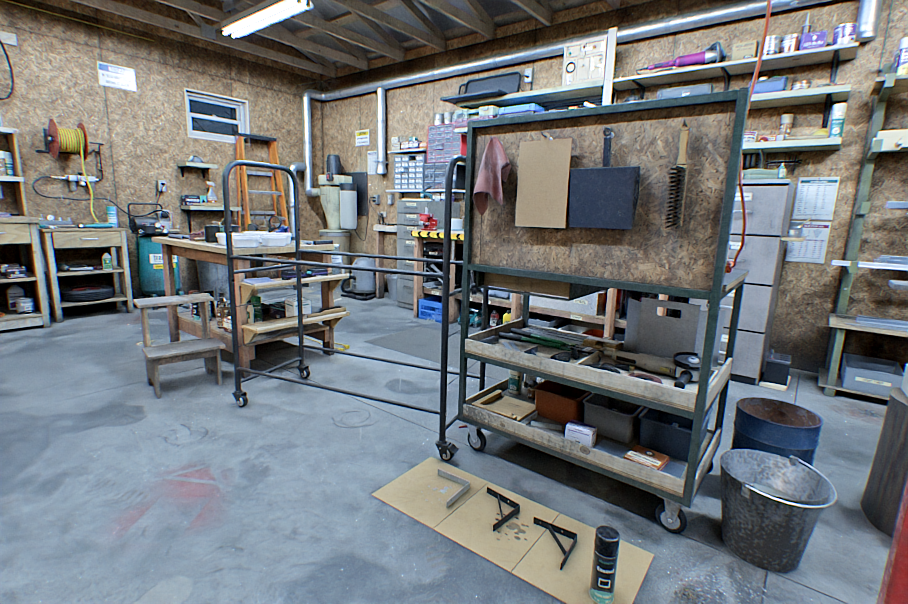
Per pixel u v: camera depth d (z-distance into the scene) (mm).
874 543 1539
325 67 5807
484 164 1707
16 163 3815
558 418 1965
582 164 1577
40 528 1495
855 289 3055
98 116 4350
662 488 1526
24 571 1322
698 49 3431
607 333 3351
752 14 3132
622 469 1603
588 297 3505
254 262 3845
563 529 1524
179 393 2583
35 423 2191
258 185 5658
